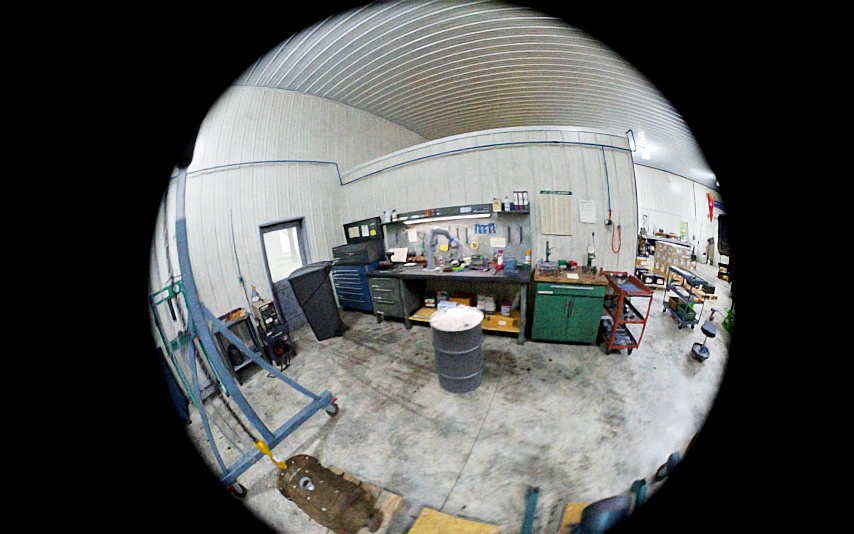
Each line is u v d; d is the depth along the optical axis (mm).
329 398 1552
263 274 2642
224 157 1454
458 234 3126
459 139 2620
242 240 2193
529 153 2314
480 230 2953
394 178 3298
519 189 2575
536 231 2661
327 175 3576
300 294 2645
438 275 2664
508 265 2192
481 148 2566
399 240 3604
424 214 3250
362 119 4011
